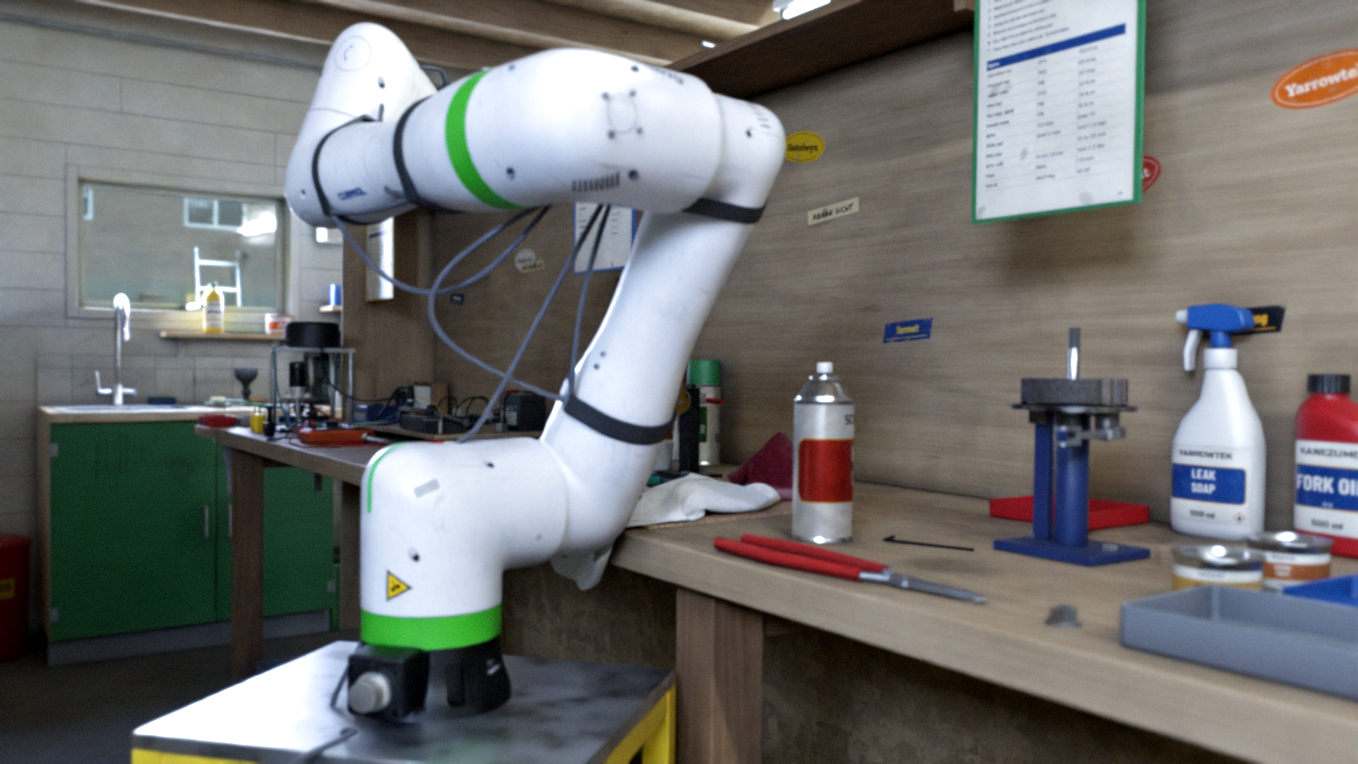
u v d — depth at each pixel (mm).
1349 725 600
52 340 4274
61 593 3799
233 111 4632
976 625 816
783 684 1983
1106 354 1434
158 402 4400
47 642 4165
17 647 3948
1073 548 1104
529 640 2835
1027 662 776
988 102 1309
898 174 1743
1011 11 1281
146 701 3463
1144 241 1388
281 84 4740
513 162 885
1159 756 1373
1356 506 1113
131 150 4420
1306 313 1224
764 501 1407
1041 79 1247
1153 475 1379
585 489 1123
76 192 4303
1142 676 702
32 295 4233
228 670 3818
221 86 4602
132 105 4413
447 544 1012
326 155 1123
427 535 1006
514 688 1109
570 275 2646
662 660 2315
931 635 851
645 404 1094
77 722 3256
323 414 3059
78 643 3883
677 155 913
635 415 1096
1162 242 1368
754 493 1418
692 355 2219
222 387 4628
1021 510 1364
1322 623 765
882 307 1773
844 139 1846
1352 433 1116
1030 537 1164
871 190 1793
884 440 1770
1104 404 1088
